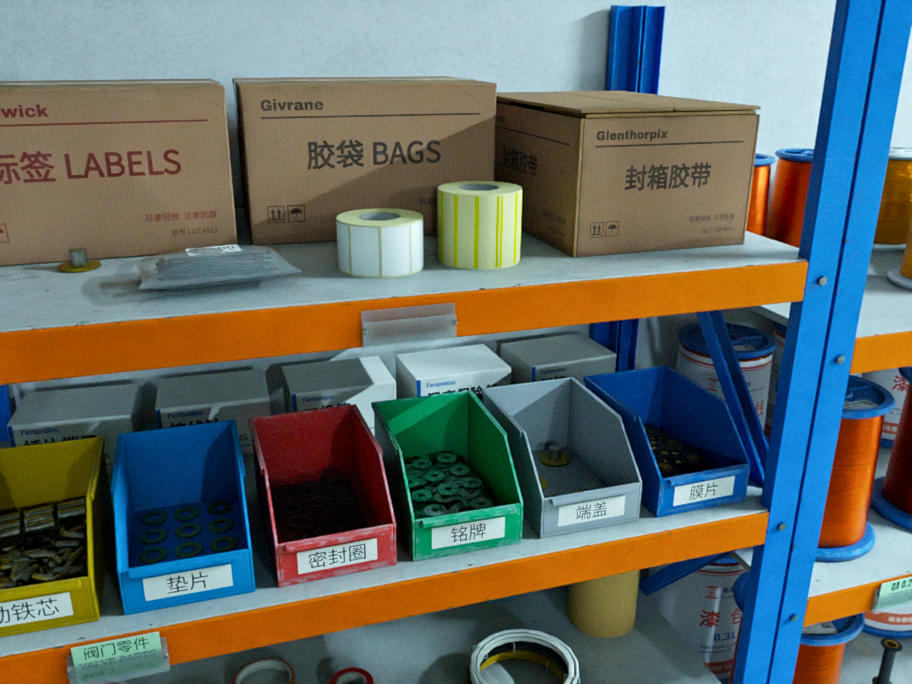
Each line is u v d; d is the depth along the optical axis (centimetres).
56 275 83.9
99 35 107.0
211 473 101.9
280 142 93.2
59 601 80.1
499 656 124.9
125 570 81.3
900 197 134.6
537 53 125.7
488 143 99.8
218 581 84.8
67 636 80.0
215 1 109.8
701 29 132.7
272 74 115.0
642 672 123.0
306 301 75.8
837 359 96.6
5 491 94.9
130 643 80.2
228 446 101.4
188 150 89.3
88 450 96.1
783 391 97.3
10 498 95.3
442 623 133.3
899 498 127.6
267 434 102.4
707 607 147.1
